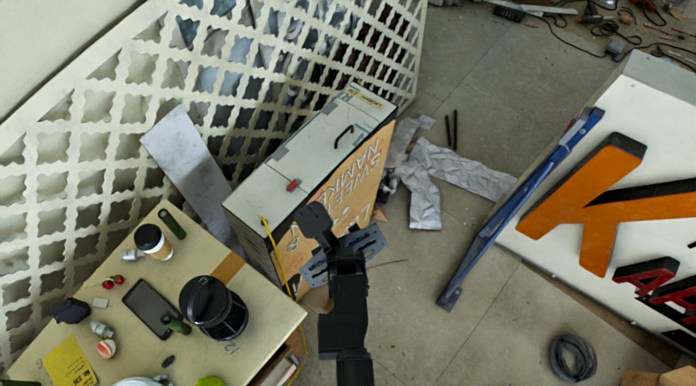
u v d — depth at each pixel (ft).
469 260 4.989
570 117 5.572
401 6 4.158
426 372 4.754
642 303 4.141
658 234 3.259
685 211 2.729
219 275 2.679
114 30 2.184
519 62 6.020
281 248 3.265
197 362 2.515
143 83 2.564
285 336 2.498
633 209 3.044
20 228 2.710
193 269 2.721
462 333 4.833
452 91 6.001
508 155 5.509
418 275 5.144
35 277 2.885
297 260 3.881
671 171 2.714
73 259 3.088
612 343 4.511
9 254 2.771
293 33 3.591
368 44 4.287
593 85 5.700
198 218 4.688
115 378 2.557
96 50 2.184
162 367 2.536
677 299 3.511
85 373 2.588
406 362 4.827
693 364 4.281
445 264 5.138
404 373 4.789
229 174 4.586
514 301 4.856
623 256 3.770
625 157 2.717
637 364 4.389
